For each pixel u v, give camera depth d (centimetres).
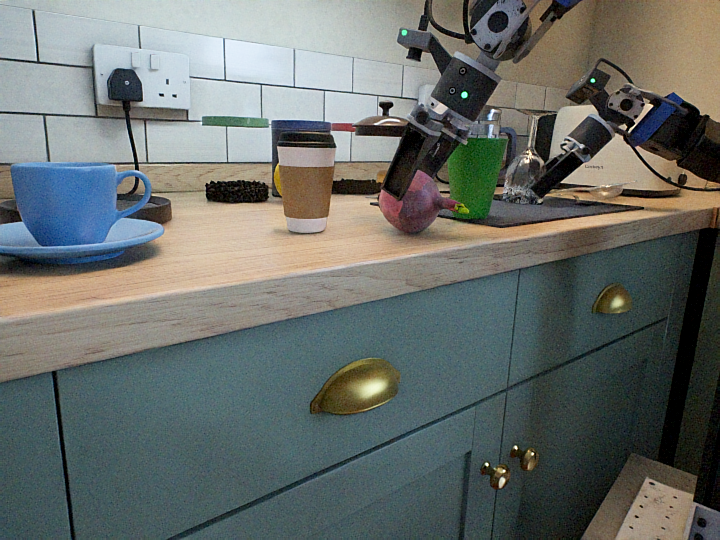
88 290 35.0
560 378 77.4
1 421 32.4
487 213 69.8
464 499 68.5
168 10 89.4
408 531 62.7
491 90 54.1
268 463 46.2
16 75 77.2
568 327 75.7
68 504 37.1
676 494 82.6
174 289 35.9
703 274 154.7
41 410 33.7
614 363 88.5
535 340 70.6
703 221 95.5
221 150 99.2
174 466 40.5
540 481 81.8
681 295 101.8
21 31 76.5
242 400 43.2
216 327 38.1
